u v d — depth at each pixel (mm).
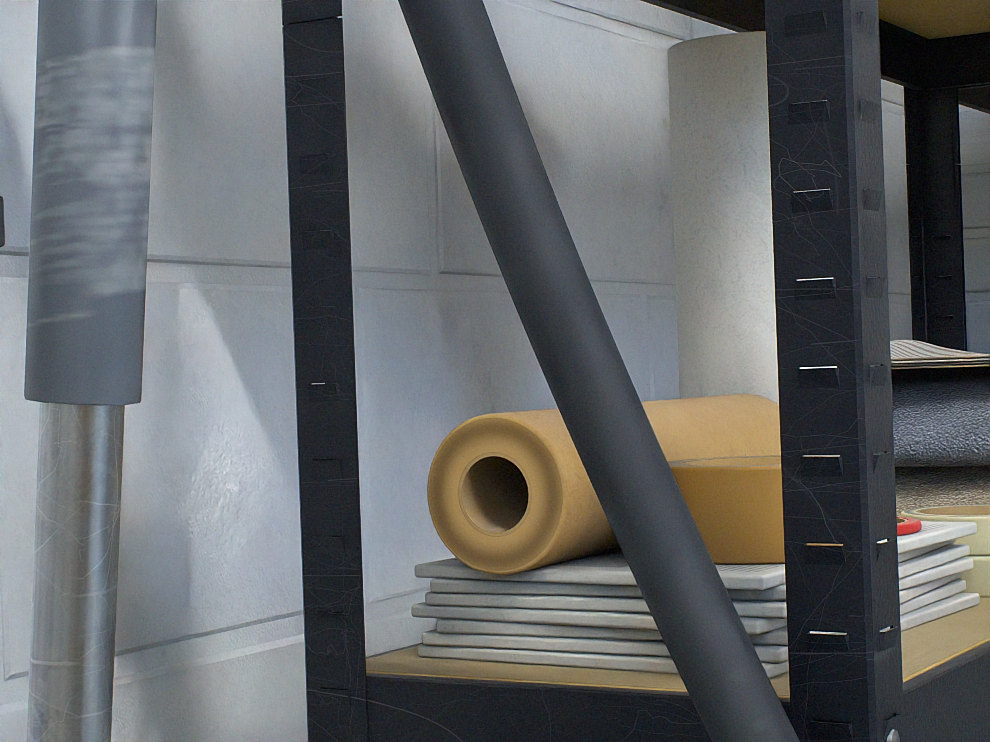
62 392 447
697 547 816
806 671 838
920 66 1843
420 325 1373
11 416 1027
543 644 966
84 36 443
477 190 814
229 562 1181
